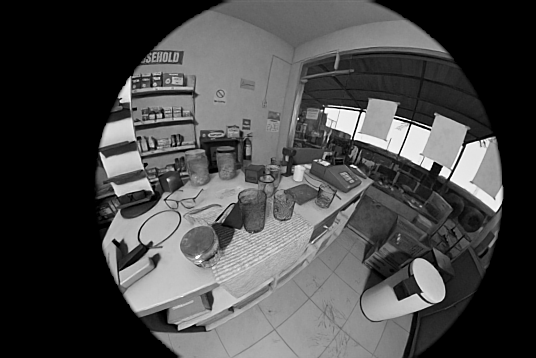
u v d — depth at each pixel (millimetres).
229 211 383
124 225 160
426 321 373
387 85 1630
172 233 235
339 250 1325
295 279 945
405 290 402
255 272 272
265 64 1318
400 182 3069
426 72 732
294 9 514
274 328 548
